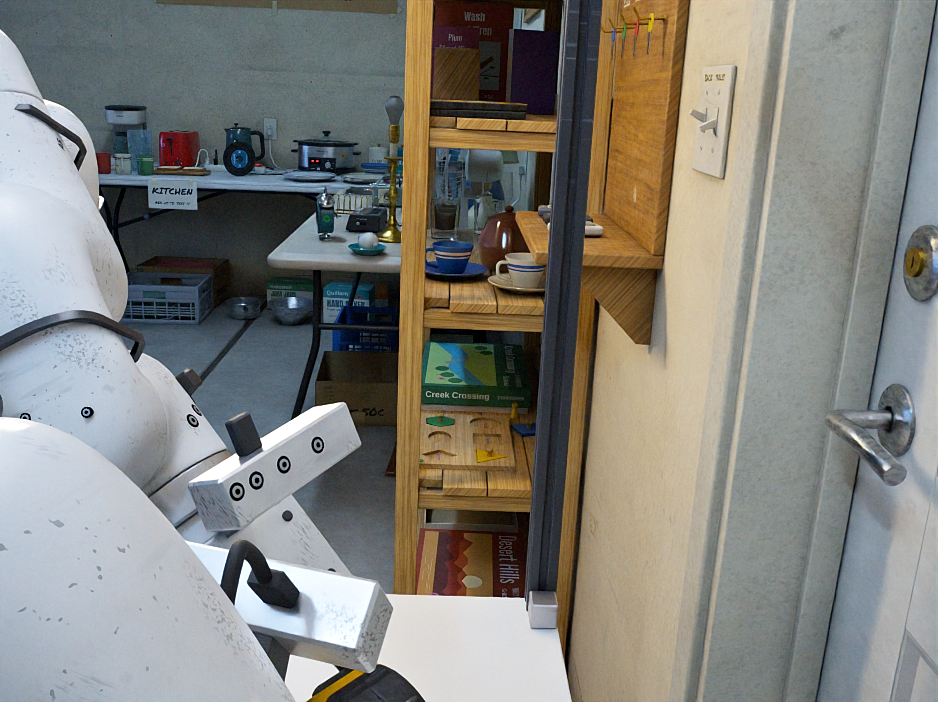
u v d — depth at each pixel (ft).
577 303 2.834
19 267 1.408
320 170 15.905
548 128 5.288
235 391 12.195
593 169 5.357
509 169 14.558
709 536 3.039
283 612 1.000
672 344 3.784
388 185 12.444
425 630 3.006
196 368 13.075
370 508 9.024
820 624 3.012
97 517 0.671
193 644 0.692
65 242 1.466
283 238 17.431
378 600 1.008
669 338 3.838
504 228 6.450
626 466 4.621
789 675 3.072
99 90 16.616
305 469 1.447
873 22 2.526
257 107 16.751
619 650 4.617
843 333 2.758
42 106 1.699
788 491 2.919
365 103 16.766
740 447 2.874
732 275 2.854
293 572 1.025
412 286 5.533
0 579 0.608
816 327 2.769
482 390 7.230
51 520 0.643
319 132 16.896
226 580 0.878
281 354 13.922
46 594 0.617
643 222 4.184
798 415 2.847
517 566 7.082
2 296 1.398
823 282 2.730
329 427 1.503
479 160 8.670
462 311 5.582
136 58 16.474
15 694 0.596
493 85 7.407
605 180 5.556
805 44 2.540
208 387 12.303
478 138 5.316
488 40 7.310
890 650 2.619
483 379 7.426
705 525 3.041
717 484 2.986
